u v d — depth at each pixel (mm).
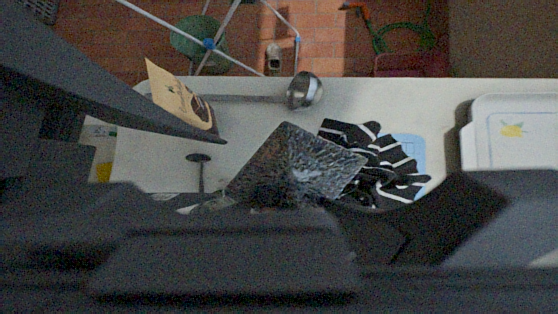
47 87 58
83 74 63
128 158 378
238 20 1206
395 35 1117
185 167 366
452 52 992
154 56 1226
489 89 338
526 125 323
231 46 1191
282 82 369
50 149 83
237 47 1187
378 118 348
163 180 367
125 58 1241
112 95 73
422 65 1053
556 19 600
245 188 137
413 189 323
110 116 90
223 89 377
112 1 1294
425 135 338
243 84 375
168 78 220
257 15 1202
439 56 972
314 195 129
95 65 66
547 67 613
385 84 353
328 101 358
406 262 53
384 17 1133
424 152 333
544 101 323
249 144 361
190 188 361
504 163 320
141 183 370
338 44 1138
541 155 317
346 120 352
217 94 377
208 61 996
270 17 1191
